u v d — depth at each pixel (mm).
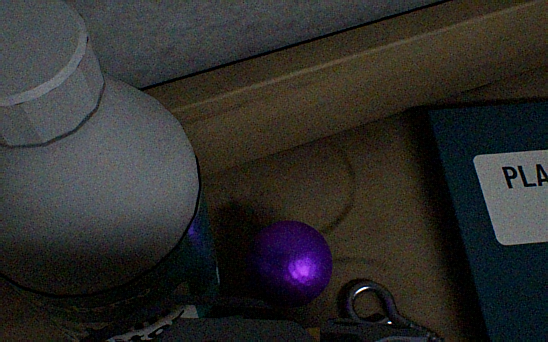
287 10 292
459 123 351
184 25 274
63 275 170
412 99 364
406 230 334
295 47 307
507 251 312
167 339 110
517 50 363
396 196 345
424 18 318
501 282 303
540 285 303
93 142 154
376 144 362
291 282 280
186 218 188
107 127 157
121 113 162
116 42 267
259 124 323
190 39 283
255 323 118
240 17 283
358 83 327
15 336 301
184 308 229
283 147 354
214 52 297
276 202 341
